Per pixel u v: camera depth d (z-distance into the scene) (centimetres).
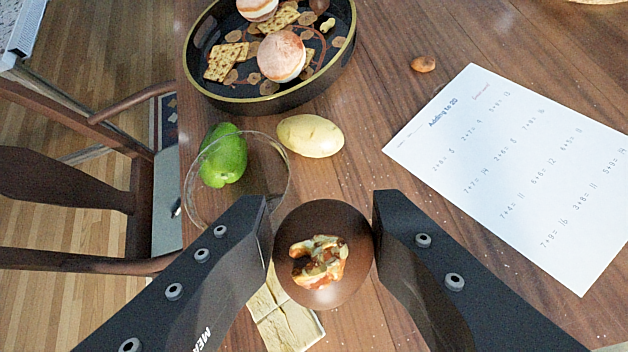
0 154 55.2
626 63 38.9
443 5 50.9
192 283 7.1
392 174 39.6
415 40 48.8
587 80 39.1
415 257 7.3
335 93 47.8
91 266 54.9
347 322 33.1
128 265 53.7
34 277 137.2
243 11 55.9
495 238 33.5
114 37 212.4
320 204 9.9
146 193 84.9
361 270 9.1
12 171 56.0
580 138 35.9
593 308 28.9
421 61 45.2
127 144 83.5
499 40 45.1
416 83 45.1
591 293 29.4
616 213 31.6
